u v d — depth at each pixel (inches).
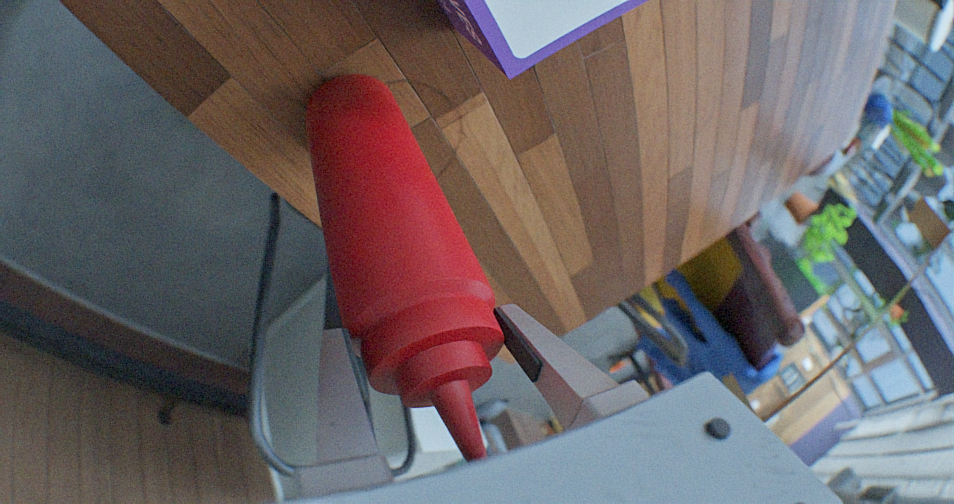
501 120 10.99
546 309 21.98
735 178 19.13
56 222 31.64
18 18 15.37
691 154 15.73
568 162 13.36
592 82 10.96
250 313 58.52
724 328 39.24
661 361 53.79
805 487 2.28
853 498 63.24
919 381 101.52
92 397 42.19
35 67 19.66
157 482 44.95
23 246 30.49
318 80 8.14
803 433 171.46
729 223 23.67
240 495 58.98
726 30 10.74
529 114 11.16
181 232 42.11
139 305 47.16
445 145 10.99
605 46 10.05
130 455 43.27
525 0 5.67
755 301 31.93
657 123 13.38
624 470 2.62
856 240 122.45
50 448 30.45
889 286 108.35
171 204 38.72
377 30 7.75
